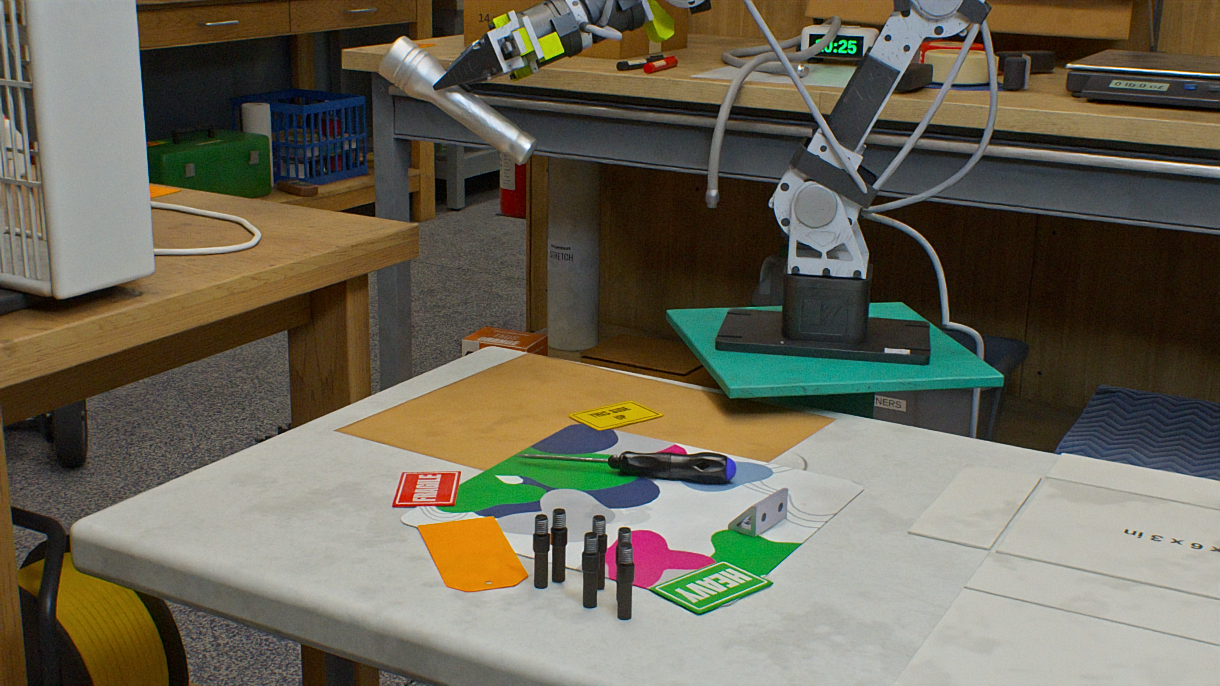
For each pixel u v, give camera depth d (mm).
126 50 1309
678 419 1440
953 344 1562
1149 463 2561
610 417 1434
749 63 2594
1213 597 1095
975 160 1484
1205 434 2709
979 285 3252
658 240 3620
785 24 3330
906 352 1497
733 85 2564
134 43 1315
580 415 1438
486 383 1532
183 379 3889
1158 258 3055
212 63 5528
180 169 4775
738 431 1411
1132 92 2380
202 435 3503
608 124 2778
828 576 1119
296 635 1091
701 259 3574
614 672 978
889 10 2959
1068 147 2377
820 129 1536
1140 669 989
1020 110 2358
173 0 4444
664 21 1516
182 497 1241
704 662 992
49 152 1258
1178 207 2317
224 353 4106
